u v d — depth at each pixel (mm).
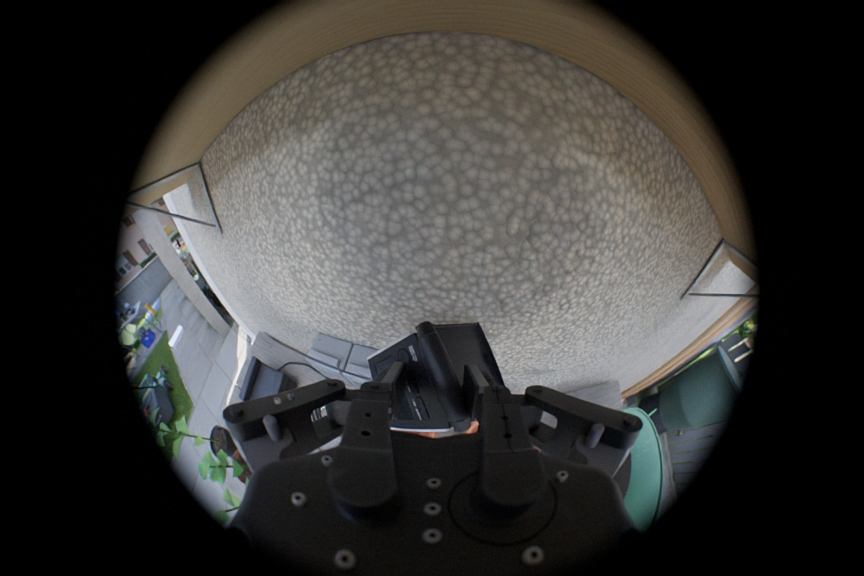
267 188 104
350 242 142
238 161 74
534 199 100
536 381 317
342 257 154
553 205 99
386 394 65
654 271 101
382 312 202
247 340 1088
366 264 157
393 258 149
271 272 188
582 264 124
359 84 55
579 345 210
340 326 245
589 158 68
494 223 117
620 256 107
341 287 183
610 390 330
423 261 147
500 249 130
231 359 866
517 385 335
